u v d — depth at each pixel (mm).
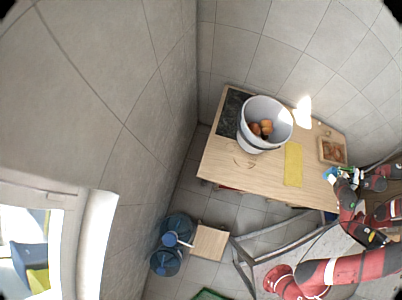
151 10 263
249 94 976
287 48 562
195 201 1488
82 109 227
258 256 1311
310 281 295
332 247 635
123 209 520
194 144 1656
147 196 768
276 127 783
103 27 173
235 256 1203
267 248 1334
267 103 722
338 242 640
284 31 475
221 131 891
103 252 360
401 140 404
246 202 1483
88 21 132
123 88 332
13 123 83
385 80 266
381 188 349
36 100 116
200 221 1321
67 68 151
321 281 256
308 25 373
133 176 549
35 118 125
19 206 137
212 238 1114
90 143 280
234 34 608
